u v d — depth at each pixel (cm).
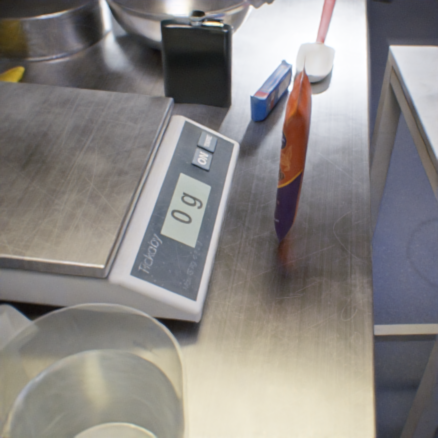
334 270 67.7
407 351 169.3
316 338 61.0
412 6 332.2
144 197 65.6
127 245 60.3
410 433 91.8
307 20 111.9
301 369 58.3
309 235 71.5
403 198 216.2
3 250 56.4
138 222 62.8
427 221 208.2
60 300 59.6
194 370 57.7
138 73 95.7
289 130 59.1
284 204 65.1
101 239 58.0
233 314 62.6
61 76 94.0
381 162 113.7
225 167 74.3
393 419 154.2
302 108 58.1
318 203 75.6
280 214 66.3
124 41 102.9
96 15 99.8
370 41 300.6
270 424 54.1
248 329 61.4
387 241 200.2
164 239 62.6
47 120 71.4
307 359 59.1
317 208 75.0
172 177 68.9
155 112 73.7
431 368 82.8
